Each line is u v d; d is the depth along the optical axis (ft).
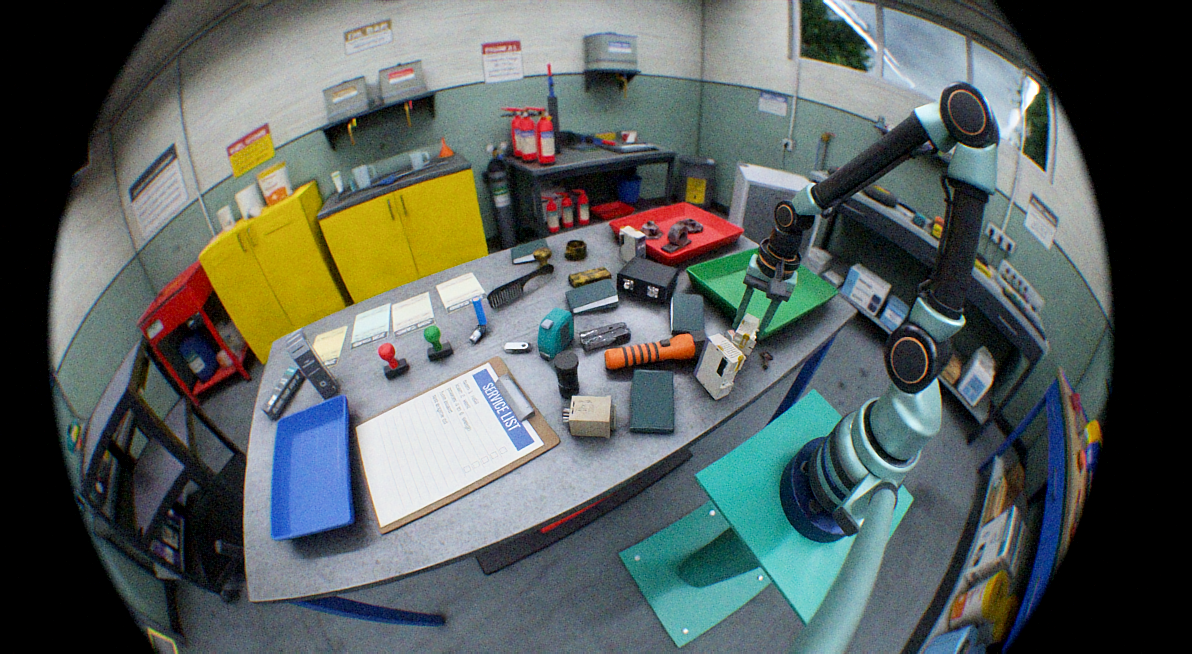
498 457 1.554
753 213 5.356
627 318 2.326
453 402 1.811
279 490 1.223
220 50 1.846
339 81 4.516
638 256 2.737
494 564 3.127
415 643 2.418
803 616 0.888
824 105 5.628
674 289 2.567
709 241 3.154
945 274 0.591
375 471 1.461
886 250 5.862
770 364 1.939
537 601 3.003
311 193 5.217
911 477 3.341
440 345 2.077
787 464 1.488
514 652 2.494
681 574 3.129
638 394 1.736
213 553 1.955
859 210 4.855
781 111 6.866
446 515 1.334
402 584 3.005
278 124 4.233
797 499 1.224
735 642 2.377
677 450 1.575
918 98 3.194
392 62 4.901
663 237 3.218
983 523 1.657
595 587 3.129
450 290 2.687
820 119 5.964
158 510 1.030
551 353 2.018
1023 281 1.964
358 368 2.051
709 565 2.370
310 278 5.495
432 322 2.380
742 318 1.818
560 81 7.063
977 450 3.086
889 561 2.501
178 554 1.463
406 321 2.407
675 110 9.038
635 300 2.476
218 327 5.222
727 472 1.529
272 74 3.357
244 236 4.103
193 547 2.118
